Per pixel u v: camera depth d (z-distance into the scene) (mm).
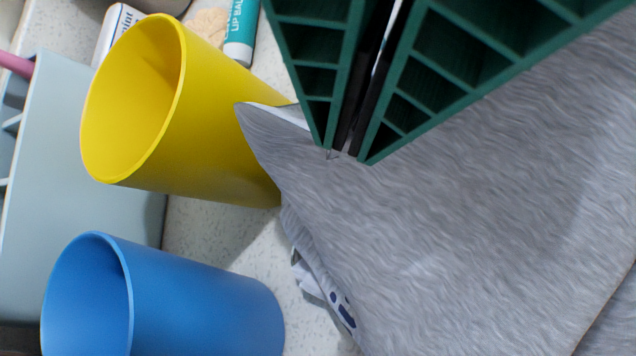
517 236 153
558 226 144
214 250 271
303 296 231
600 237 135
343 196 184
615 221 134
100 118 219
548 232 146
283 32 71
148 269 179
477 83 66
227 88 193
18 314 226
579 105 146
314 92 85
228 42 277
